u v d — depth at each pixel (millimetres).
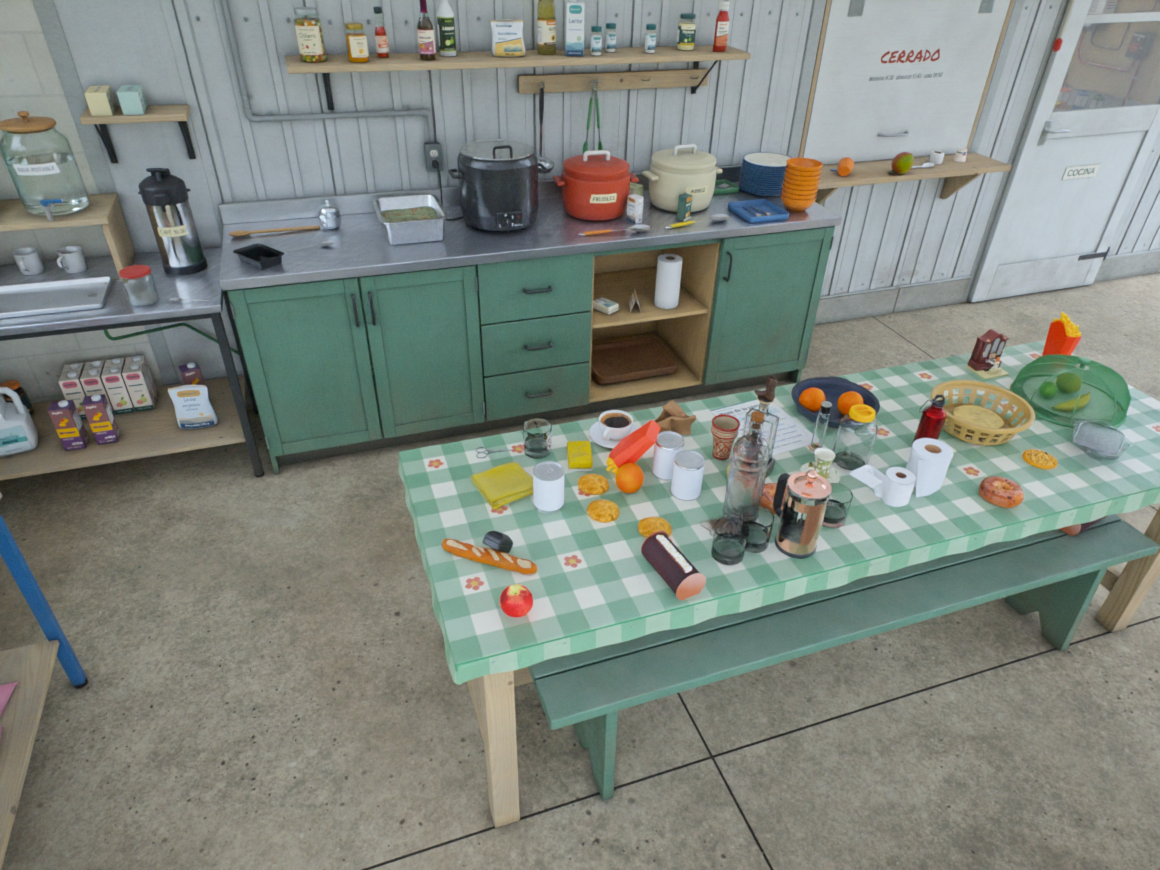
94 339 3365
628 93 3556
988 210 4656
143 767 2233
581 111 3523
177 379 3576
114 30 2816
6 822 1874
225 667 2520
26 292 2893
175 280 3025
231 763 2248
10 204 2929
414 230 3105
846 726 2403
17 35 2738
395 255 3038
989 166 4149
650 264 4050
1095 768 2315
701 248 3610
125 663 2525
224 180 3187
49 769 2223
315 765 2249
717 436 2186
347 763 2256
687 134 3746
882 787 2242
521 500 2069
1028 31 4077
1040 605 2712
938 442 2160
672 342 4098
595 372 3793
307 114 3138
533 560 1883
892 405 2515
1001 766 2309
